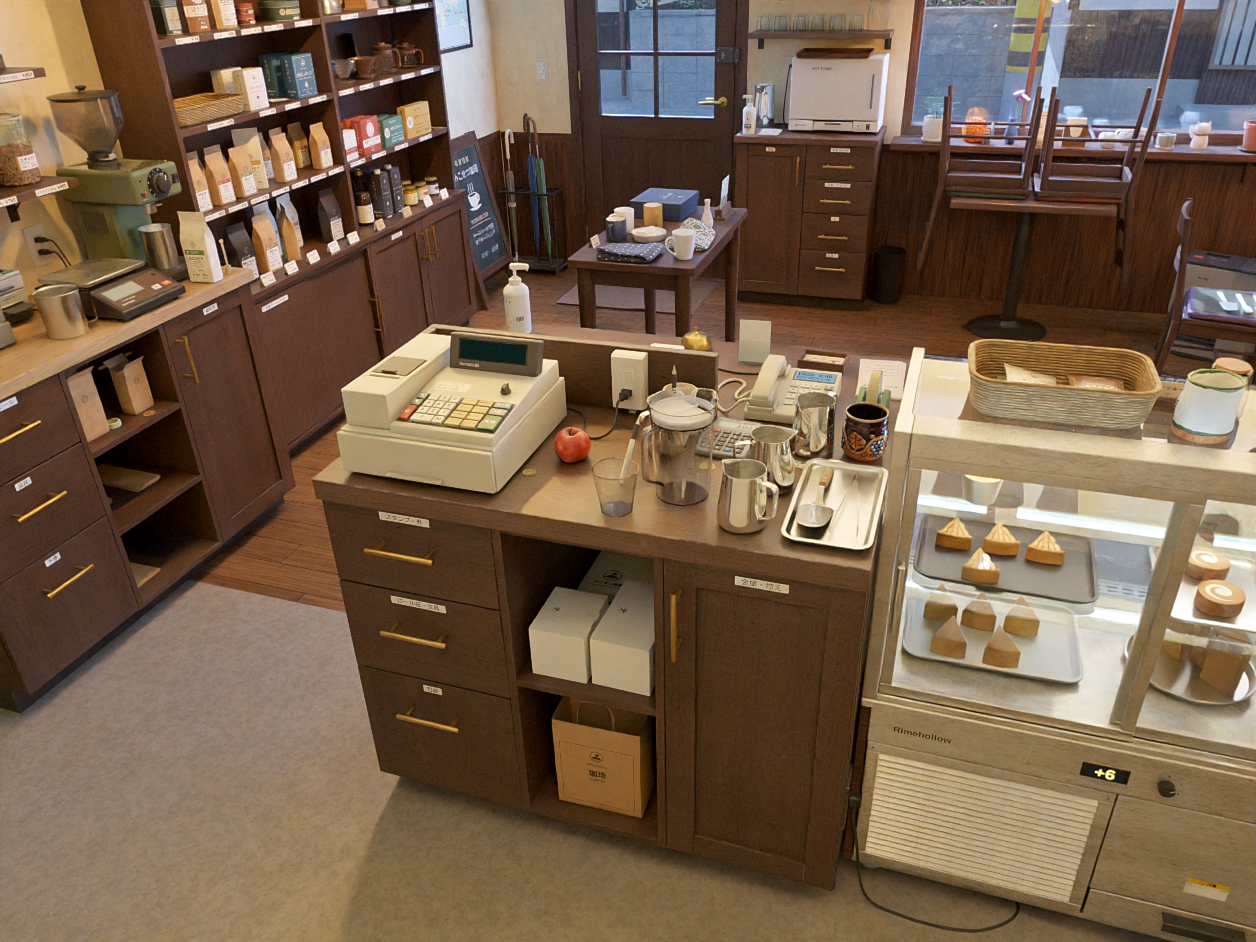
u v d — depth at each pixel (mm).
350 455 1869
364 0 4045
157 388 2940
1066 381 1720
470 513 1794
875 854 2035
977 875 1973
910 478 1599
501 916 2047
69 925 2059
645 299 4505
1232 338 3790
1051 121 4200
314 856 2196
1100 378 1657
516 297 2478
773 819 1949
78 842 2251
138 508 2891
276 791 2368
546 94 5547
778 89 5118
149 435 3053
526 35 5423
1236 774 1650
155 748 2508
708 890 2087
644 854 2173
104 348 2630
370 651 2103
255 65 3740
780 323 5071
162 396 2949
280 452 3425
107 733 2562
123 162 2968
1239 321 3746
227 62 3600
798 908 2042
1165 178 4721
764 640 1736
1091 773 1749
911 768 1895
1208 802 1698
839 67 4723
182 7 3365
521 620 1975
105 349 2633
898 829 1983
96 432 2731
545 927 2021
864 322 5047
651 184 5601
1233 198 4667
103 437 2740
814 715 1781
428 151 4785
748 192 5038
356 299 4132
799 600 1659
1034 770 1790
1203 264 4348
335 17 3785
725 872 2125
